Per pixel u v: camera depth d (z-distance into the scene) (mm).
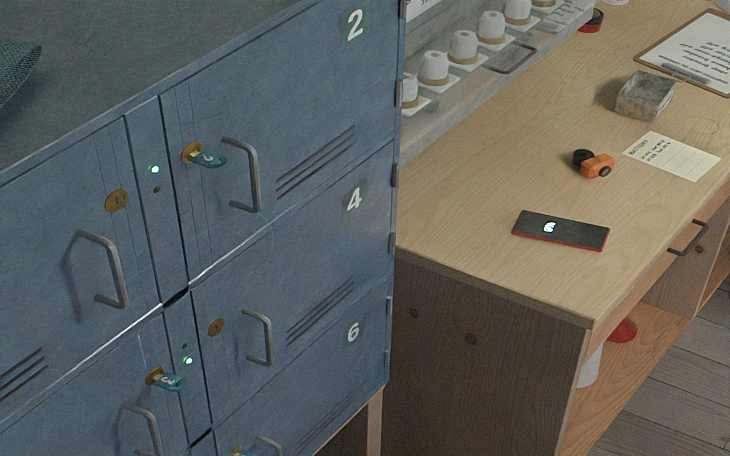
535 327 2070
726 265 3201
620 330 2917
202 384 1426
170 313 1282
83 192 1054
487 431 2366
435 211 2106
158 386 1309
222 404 1499
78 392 1206
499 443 2382
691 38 2651
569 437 2693
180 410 1411
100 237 1071
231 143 1198
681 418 2965
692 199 2254
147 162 1112
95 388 1229
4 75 994
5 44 1023
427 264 2034
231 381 1488
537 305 2009
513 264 2044
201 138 1168
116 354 1231
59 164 1008
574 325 2028
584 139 2329
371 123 1464
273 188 1338
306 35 1238
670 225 2189
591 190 2221
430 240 2051
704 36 2666
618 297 2039
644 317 3007
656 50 2592
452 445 2451
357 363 1825
